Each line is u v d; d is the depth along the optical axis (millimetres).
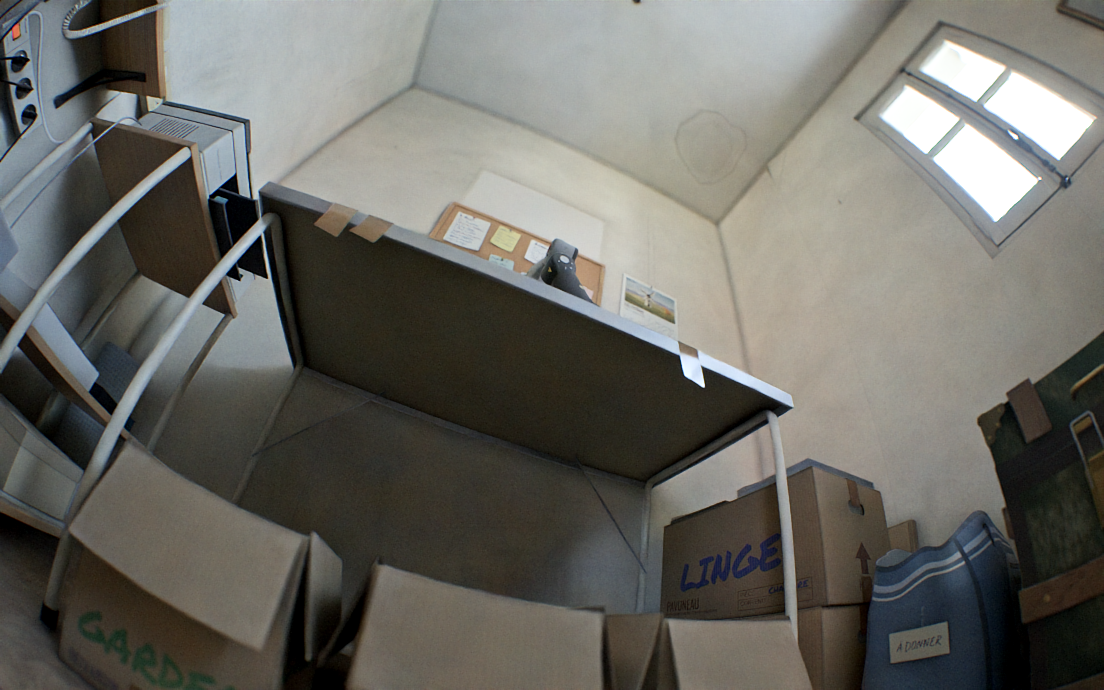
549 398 935
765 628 479
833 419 1325
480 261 642
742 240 2342
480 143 1981
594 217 2031
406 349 847
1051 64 492
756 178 2372
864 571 689
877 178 1380
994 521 646
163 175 363
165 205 483
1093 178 445
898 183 1259
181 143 389
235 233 618
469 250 1494
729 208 2599
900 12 1243
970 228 937
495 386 921
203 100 635
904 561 494
